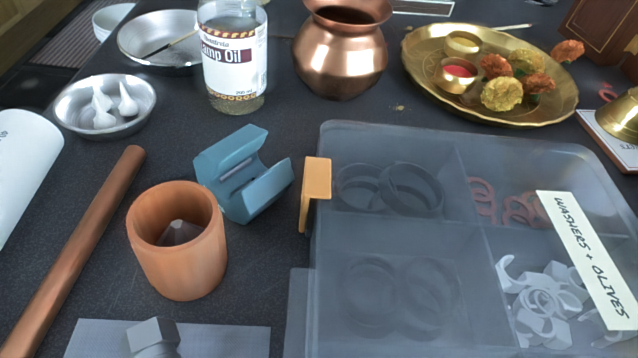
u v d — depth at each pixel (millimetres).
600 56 467
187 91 349
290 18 466
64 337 199
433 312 196
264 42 298
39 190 259
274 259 244
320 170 220
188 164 290
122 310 212
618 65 483
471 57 423
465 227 227
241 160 257
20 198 227
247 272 236
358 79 325
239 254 244
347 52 313
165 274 192
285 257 246
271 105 348
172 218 225
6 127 238
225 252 223
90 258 230
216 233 196
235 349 202
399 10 508
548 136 365
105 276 224
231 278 232
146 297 218
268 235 255
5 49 1714
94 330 199
